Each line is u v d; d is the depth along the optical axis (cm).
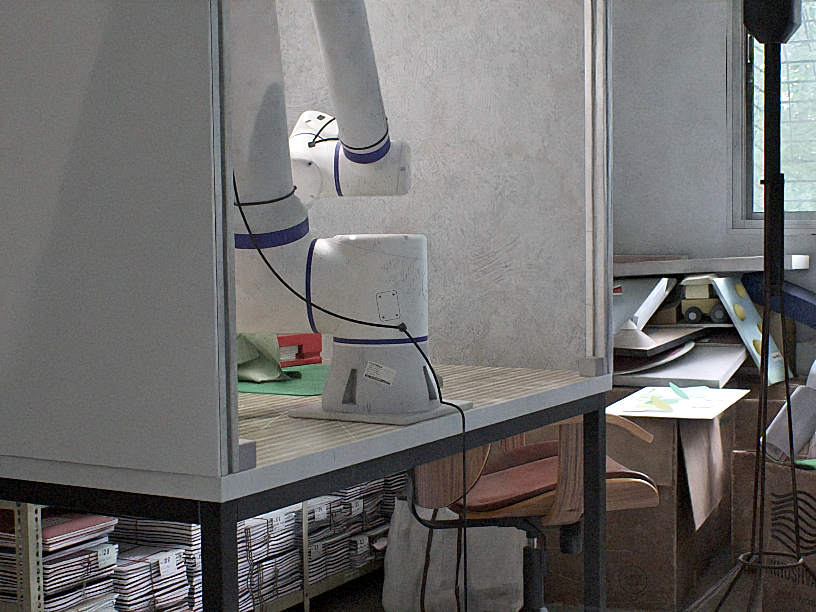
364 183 263.7
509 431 262.6
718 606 375.7
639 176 587.2
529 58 304.3
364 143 256.4
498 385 281.4
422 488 354.8
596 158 295.0
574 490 339.4
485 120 310.4
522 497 344.7
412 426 231.5
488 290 312.8
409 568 424.1
